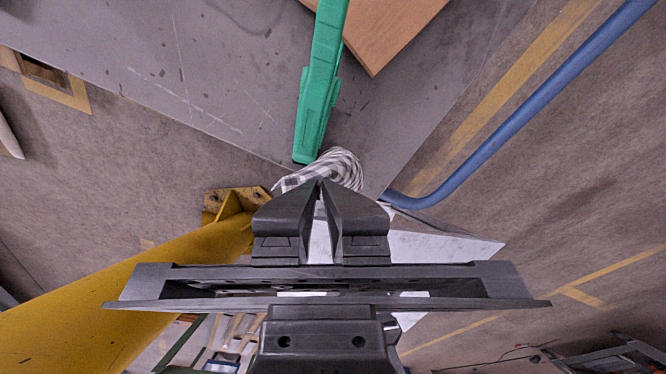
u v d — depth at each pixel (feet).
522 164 2.810
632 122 2.436
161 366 2.833
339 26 0.388
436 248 1.268
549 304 0.179
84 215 3.575
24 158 2.881
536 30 1.926
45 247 4.174
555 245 3.870
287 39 0.576
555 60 2.069
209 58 0.607
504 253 4.048
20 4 0.539
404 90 0.652
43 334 0.822
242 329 5.384
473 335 6.832
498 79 2.182
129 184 3.136
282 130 0.740
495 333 6.688
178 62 0.615
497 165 2.826
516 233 3.680
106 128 2.589
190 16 0.549
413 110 0.689
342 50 0.540
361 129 0.733
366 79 0.634
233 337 5.989
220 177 3.028
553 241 3.799
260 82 0.644
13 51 1.858
